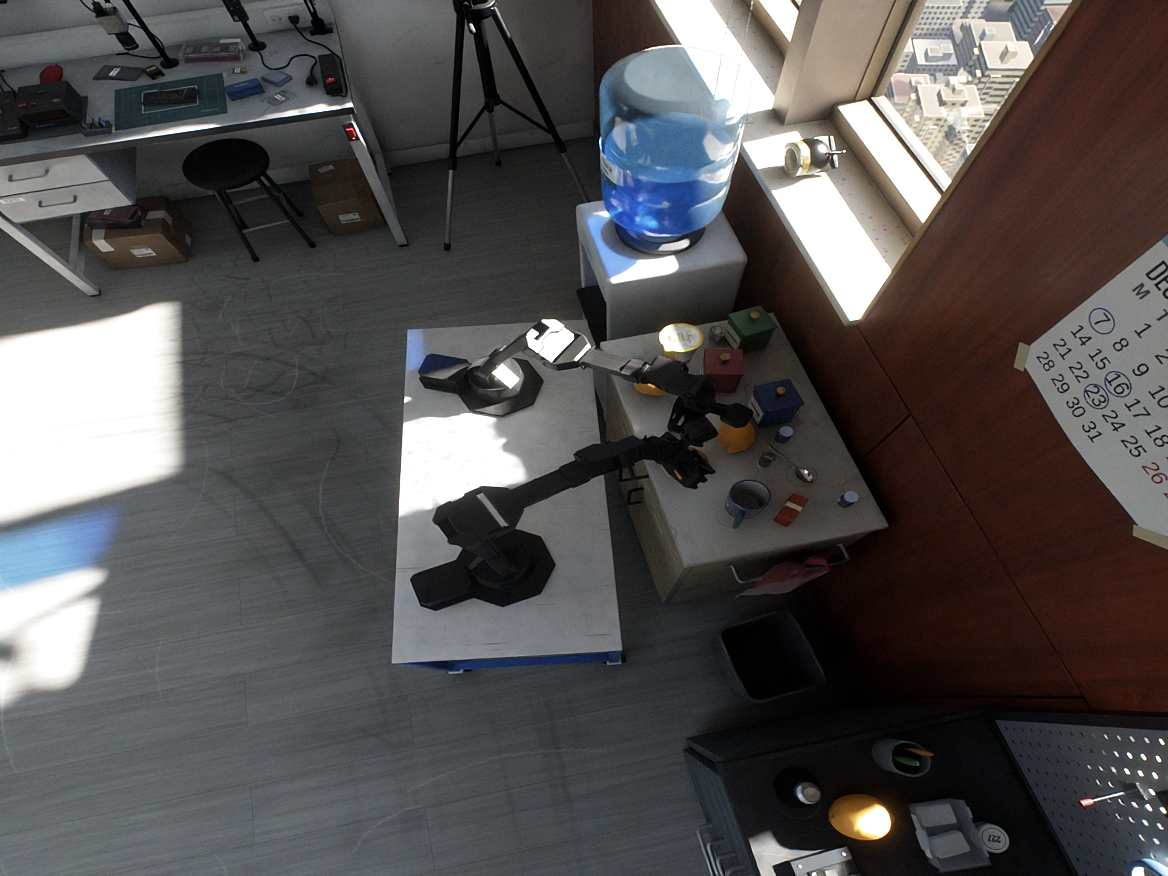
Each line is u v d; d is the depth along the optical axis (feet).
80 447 8.141
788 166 5.004
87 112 7.267
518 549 4.833
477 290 9.084
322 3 7.653
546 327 4.489
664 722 6.538
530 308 8.916
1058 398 2.957
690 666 6.770
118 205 7.843
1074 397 2.871
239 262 9.443
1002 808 3.739
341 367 8.568
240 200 9.208
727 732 5.838
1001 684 4.060
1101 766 3.409
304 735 6.578
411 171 10.191
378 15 8.102
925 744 3.896
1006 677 3.988
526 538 5.115
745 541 4.630
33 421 8.332
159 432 8.205
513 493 3.809
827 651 6.798
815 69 4.830
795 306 5.301
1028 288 2.969
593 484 5.336
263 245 9.579
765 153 5.153
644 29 6.849
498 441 5.539
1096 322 2.674
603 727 6.533
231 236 9.678
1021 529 3.478
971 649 4.270
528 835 6.135
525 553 4.818
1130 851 3.105
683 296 5.553
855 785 3.811
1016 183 2.865
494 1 6.717
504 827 6.170
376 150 9.672
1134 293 2.481
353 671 6.842
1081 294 2.712
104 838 6.223
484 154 10.317
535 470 5.407
